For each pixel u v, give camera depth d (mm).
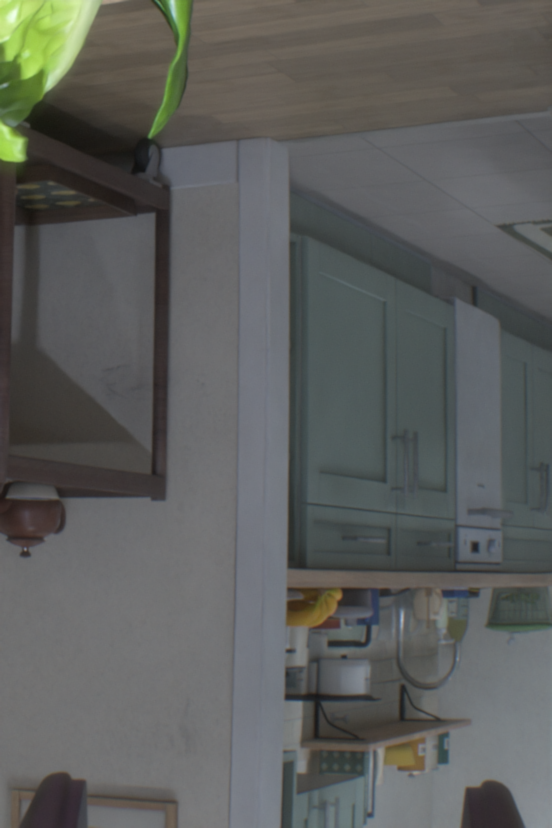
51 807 118
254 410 3510
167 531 3564
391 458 4305
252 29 2948
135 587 3573
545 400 5695
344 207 4270
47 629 3656
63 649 3627
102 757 3525
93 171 3385
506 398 5281
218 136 3644
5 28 293
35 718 3624
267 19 2894
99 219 3694
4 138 309
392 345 4378
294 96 3335
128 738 3505
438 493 4608
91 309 3769
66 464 3193
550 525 5616
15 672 3673
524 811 5987
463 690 6217
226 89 3304
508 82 3192
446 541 4665
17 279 3881
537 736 6031
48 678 3630
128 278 3738
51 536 3700
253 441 3497
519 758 6046
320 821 4387
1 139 310
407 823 5921
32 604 3688
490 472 5025
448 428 4724
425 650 6167
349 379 4118
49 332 3810
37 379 3801
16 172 3405
